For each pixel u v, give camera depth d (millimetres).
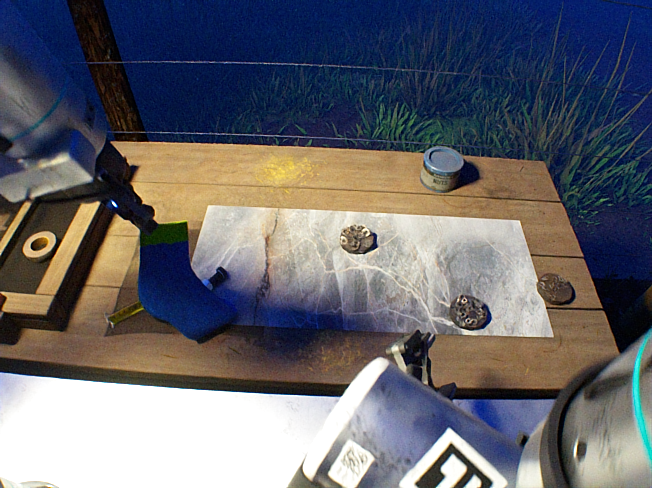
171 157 1053
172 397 646
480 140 2470
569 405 184
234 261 857
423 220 939
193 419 626
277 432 620
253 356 735
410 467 250
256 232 905
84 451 588
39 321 725
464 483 244
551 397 819
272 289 818
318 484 276
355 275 844
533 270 863
